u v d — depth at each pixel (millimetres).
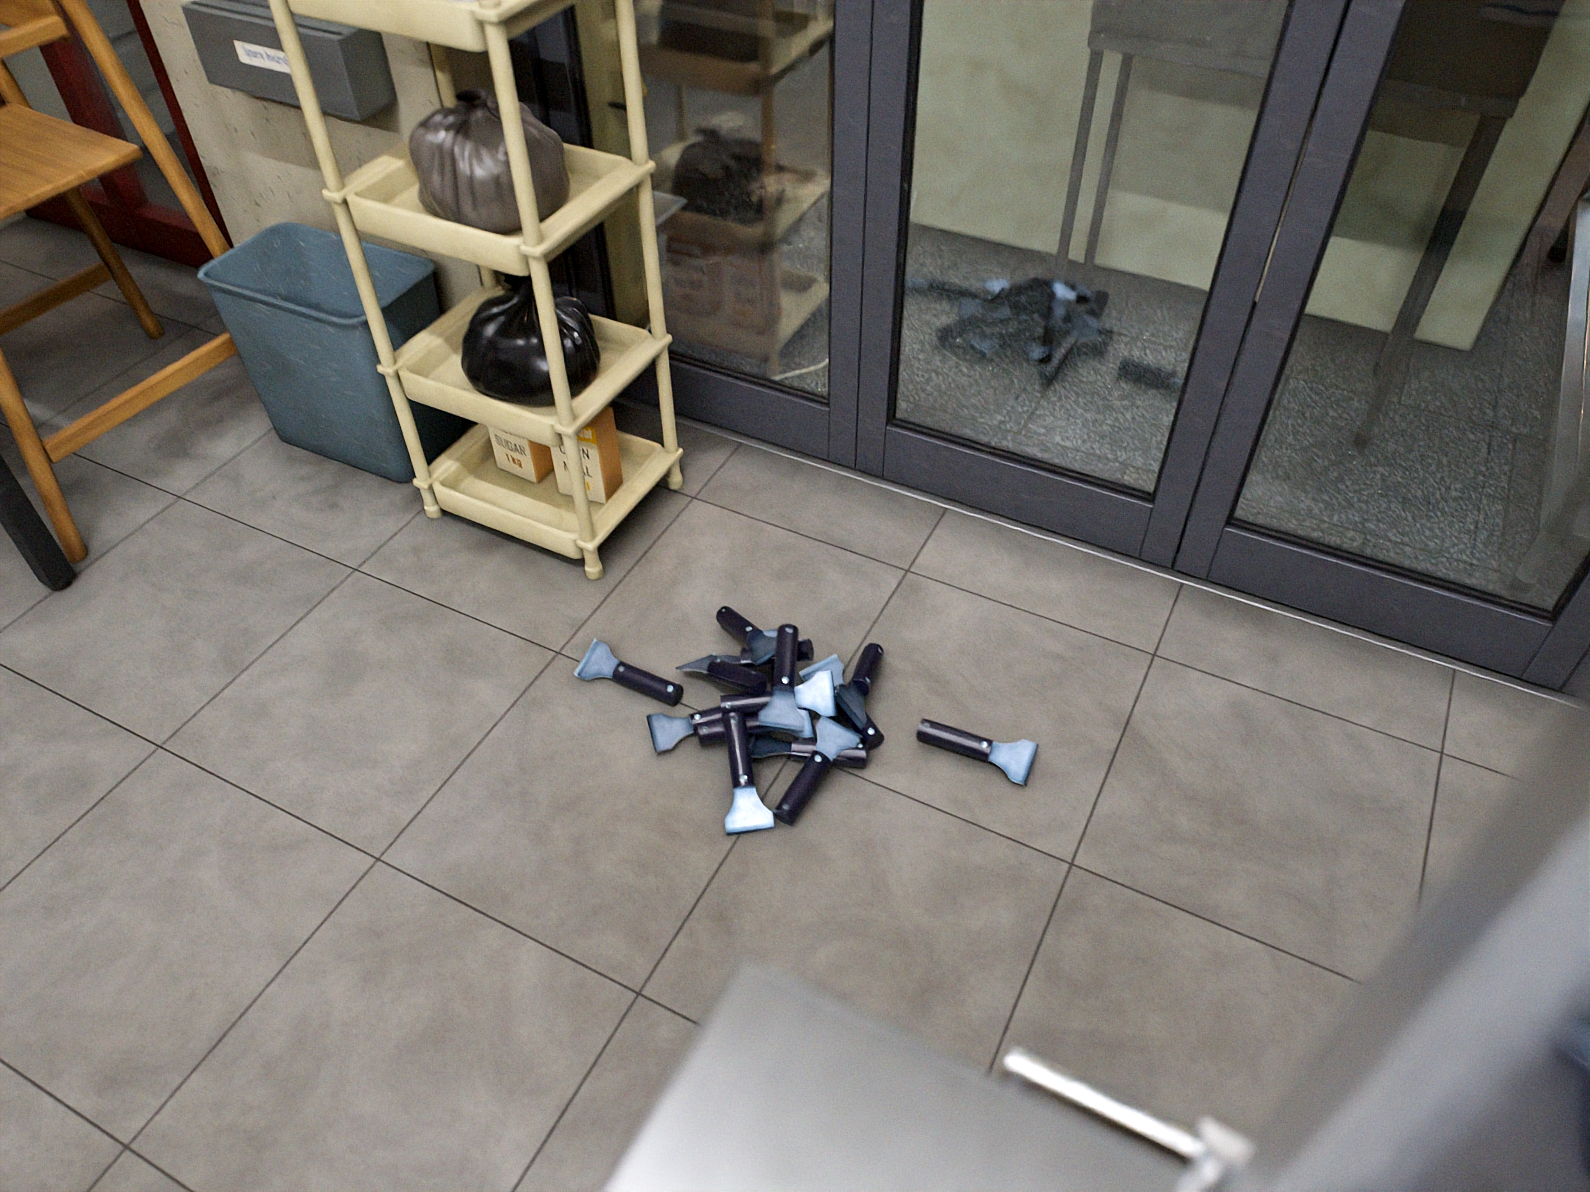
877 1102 438
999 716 1656
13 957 1413
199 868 1498
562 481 1937
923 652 1743
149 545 1932
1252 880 1466
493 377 1740
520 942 1419
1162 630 1769
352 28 1635
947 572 1863
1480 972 188
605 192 1547
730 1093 441
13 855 1515
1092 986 1370
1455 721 1640
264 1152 1250
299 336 1866
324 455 2085
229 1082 1303
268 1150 1251
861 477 2027
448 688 1705
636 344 1795
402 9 1303
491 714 1670
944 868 1484
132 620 1811
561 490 1950
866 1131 431
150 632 1792
